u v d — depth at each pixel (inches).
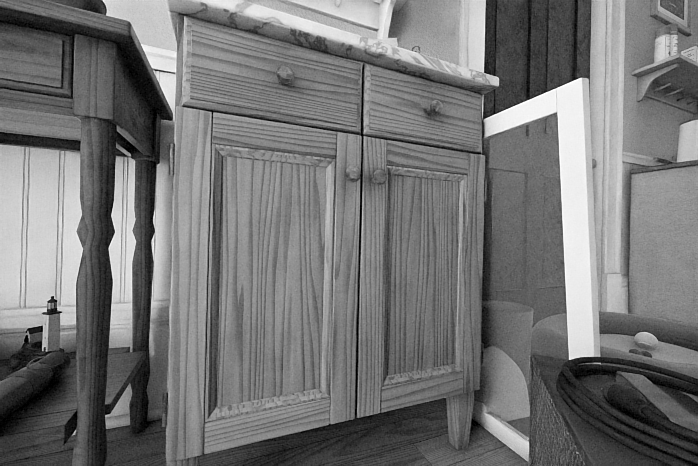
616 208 61.53
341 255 21.15
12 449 16.31
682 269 55.44
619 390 12.71
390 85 22.60
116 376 22.87
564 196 21.00
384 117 22.42
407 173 23.40
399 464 24.95
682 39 72.78
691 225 54.50
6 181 26.77
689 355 42.21
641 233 61.04
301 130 20.01
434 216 24.59
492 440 28.15
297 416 20.01
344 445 27.00
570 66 61.12
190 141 17.50
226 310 18.57
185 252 17.43
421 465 24.90
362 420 30.69
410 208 23.69
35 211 27.53
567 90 20.25
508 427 27.38
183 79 17.49
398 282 23.31
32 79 16.37
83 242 17.50
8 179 26.82
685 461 9.83
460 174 25.33
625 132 63.73
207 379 17.95
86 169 17.40
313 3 36.82
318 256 20.82
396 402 22.95
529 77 56.27
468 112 25.52
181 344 17.38
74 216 28.60
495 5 53.44
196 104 17.71
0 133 24.76
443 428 29.71
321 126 20.70
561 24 59.98
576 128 19.94
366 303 21.92
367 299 21.95
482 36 47.26
